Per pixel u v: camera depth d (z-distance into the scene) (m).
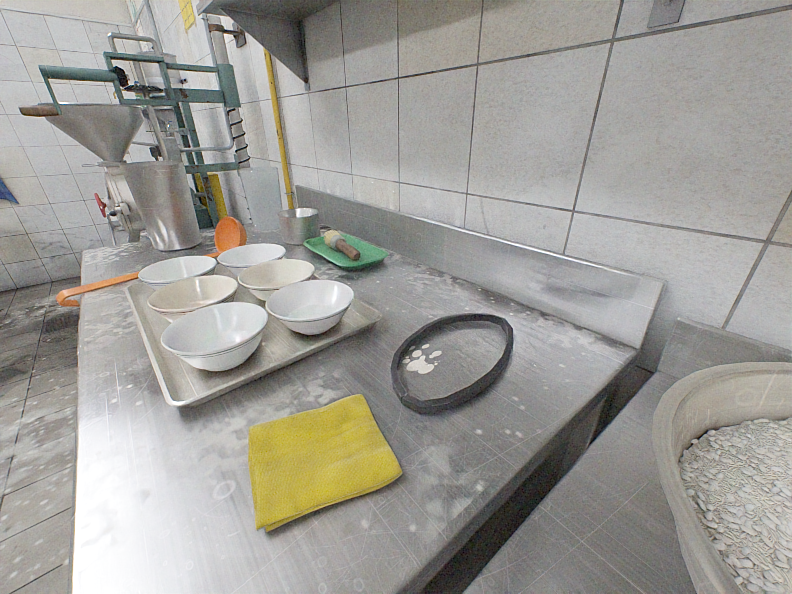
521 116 0.517
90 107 1.351
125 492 0.294
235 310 0.483
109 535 0.264
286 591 0.230
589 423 0.512
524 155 0.531
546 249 0.532
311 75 0.930
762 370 0.295
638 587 0.246
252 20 0.831
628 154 0.428
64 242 2.793
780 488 0.238
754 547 0.207
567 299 0.519
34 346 1.990
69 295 0.634
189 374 0.430
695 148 0.380
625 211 0.448
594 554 0.264
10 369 1.804
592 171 0.464
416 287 0.650
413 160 0.722
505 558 0.262
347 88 0.824
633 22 0.390
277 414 0.369
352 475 0.293
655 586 0.247
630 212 0.444
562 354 0.456
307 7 0.792
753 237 0.366
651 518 0.288
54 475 1.250
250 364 0.446
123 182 1.541
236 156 1.623
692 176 0.388
